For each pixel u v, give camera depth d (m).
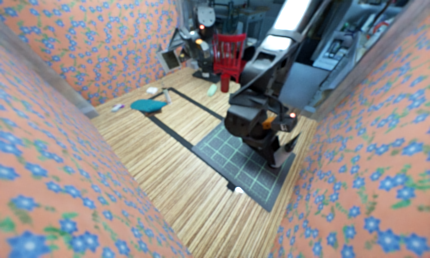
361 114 0.258
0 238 0.062
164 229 0.247
